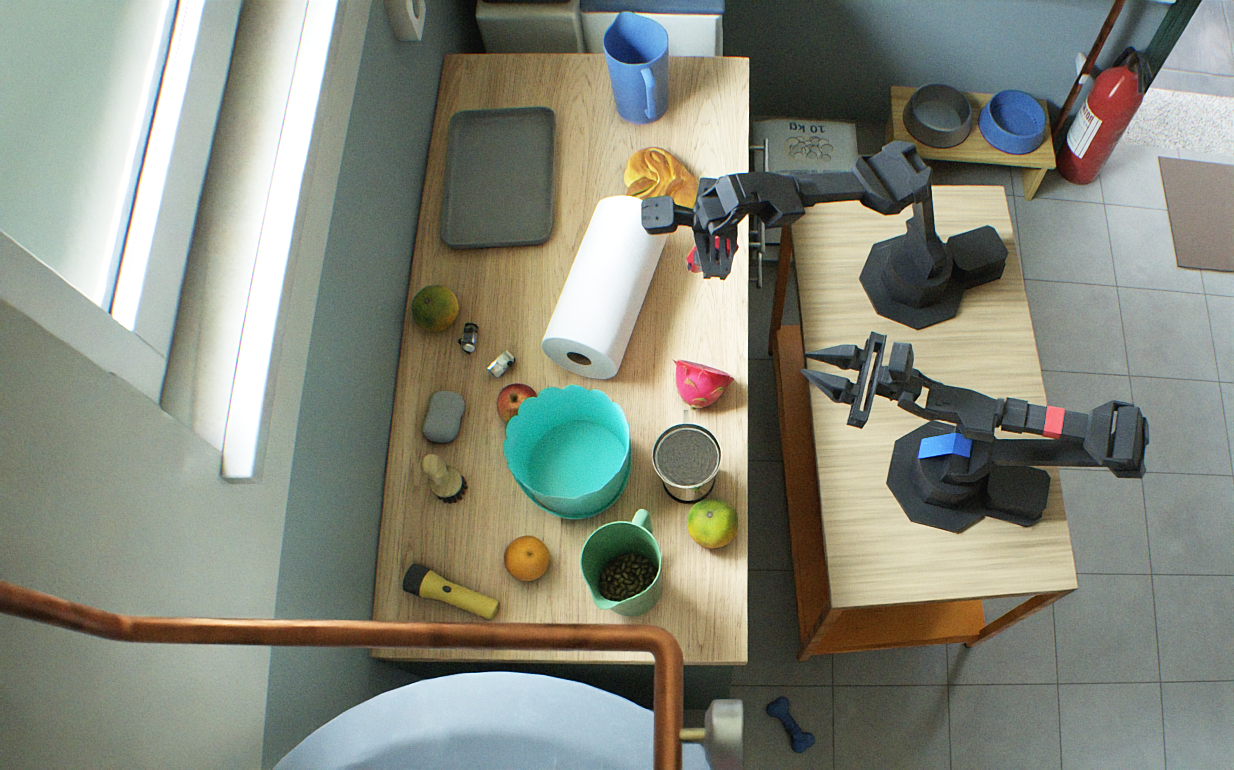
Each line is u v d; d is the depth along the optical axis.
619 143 1.617
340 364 1.263
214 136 1.030
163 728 0.836
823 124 2.464
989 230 1.742
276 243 1.003
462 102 1.620
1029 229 2.644
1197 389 2.564
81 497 0.715
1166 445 2.517
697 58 1.671
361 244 1.316
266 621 0.675
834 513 1.651
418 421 1.477
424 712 0.785
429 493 1.451
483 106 1.620
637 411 1.503
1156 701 2.353
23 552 0.649
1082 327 2.581
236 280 0.990
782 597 2.352
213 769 0.928
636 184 1.546
